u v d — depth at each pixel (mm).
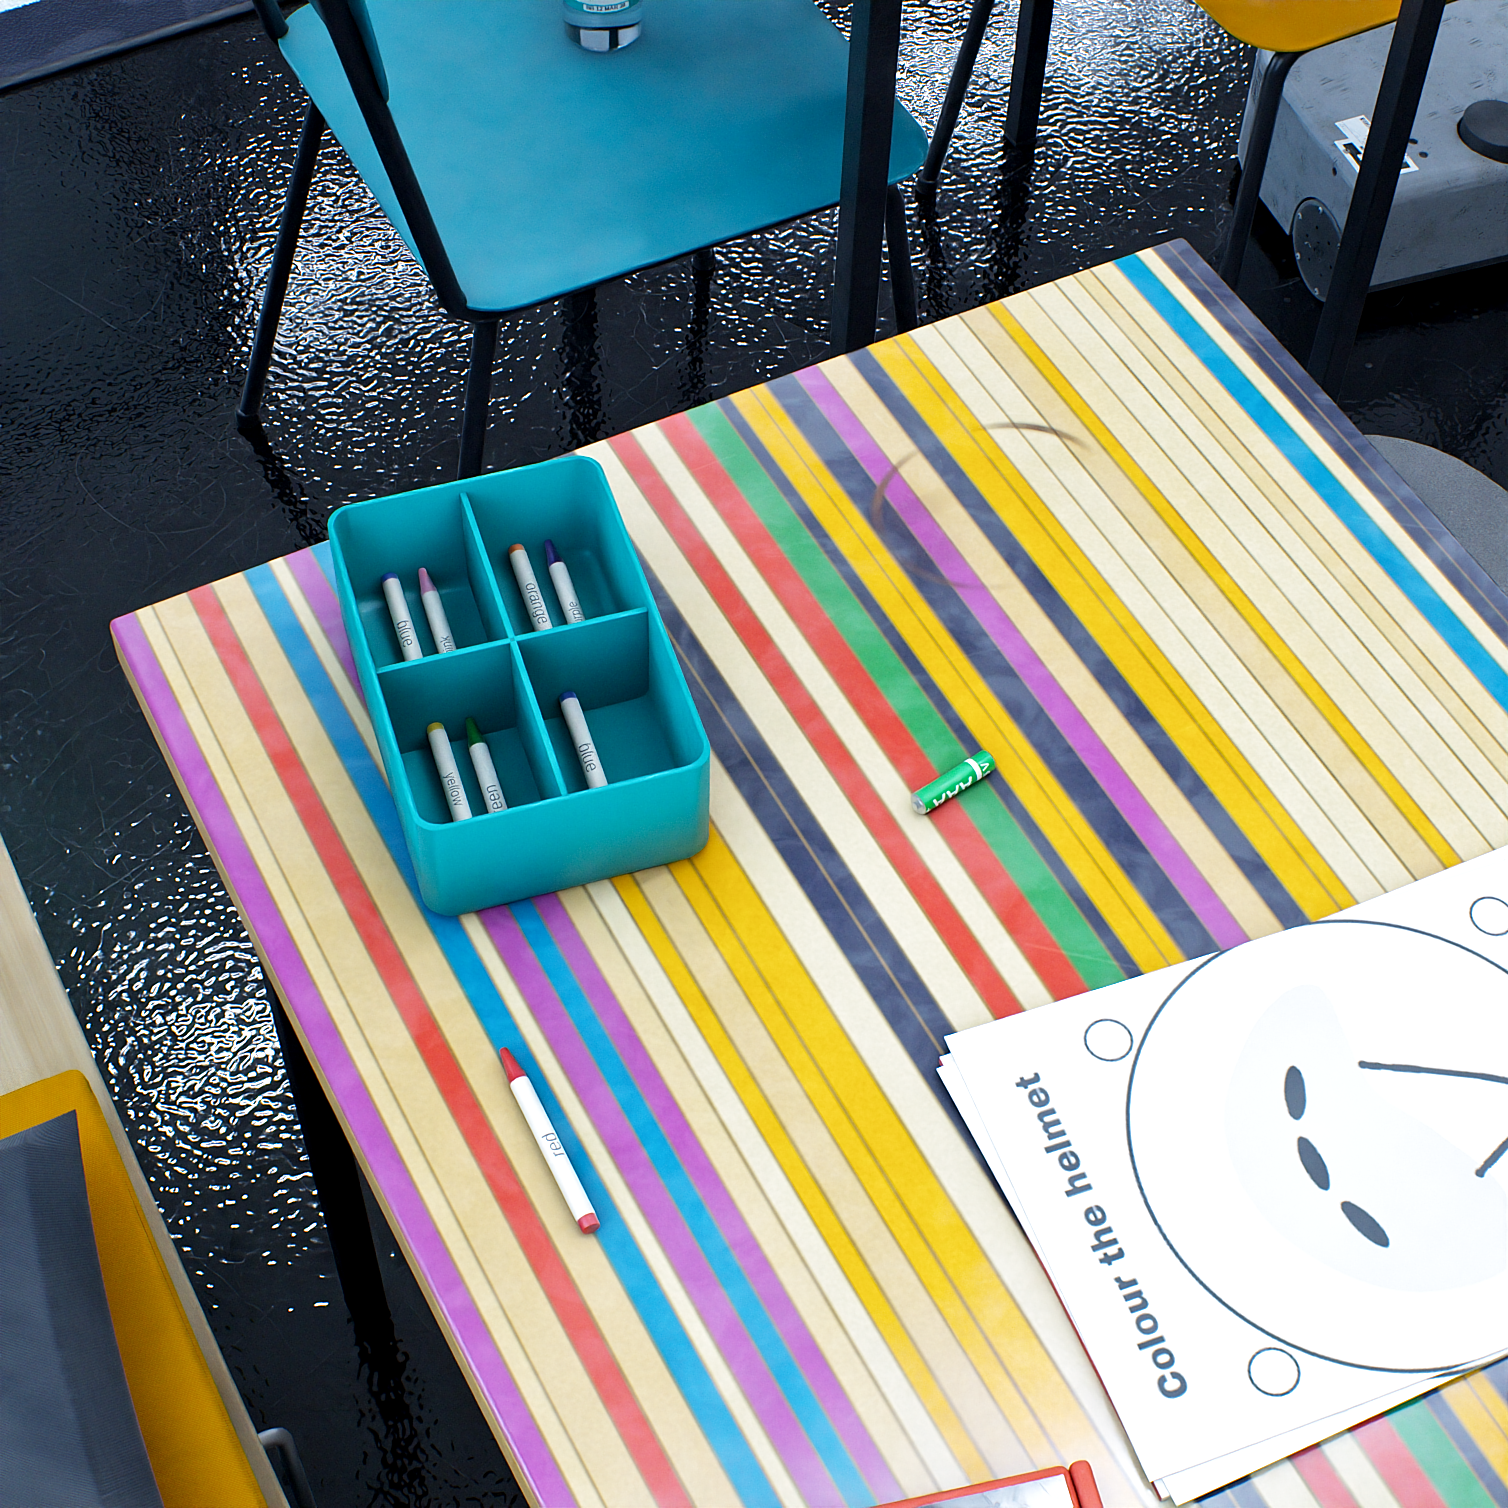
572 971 1088
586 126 1874
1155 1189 1025
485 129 1870
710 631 1204
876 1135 1044
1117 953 1100
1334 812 1148
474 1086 1053
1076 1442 964
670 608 1212
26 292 2403
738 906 1110
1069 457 1278
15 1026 1396
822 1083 1058
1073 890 1119
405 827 1101
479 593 1183
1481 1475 957
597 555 1221
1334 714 1183
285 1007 1095
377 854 1122
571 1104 1049
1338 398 2355
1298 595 1227
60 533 2216
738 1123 1045
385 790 1143
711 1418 967
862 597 1219
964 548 1239
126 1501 1104
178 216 2472
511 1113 1046
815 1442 962
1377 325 2417
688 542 1237
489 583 1136
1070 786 1154
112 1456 1116
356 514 1157
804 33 1946
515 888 1096
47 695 2107
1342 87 2387
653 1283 1001
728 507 1252
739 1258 1008
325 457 2277
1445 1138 1041
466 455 1875
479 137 1864
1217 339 1334
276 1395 1739
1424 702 1188
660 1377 977
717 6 1965
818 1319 993
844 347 1868
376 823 1132
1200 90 2629
